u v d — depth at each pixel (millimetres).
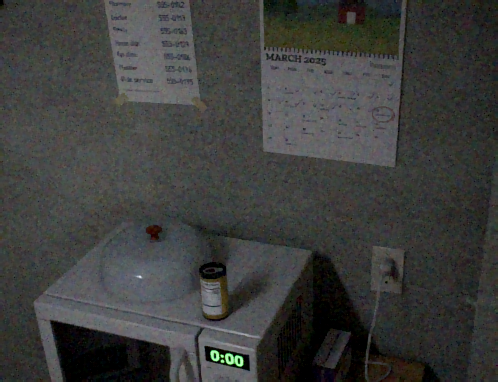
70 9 1481
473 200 1337
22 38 1562
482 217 1346
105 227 1727
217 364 1227
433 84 1266
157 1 1394
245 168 1497
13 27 1558
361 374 1506
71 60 1539
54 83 1585
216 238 1524
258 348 1190
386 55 1269
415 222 1404
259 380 1219
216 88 1436
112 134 1589
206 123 1483
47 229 1807
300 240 1528
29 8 1519
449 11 1199
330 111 1359
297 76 1352
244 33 1358
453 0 1189
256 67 1381
